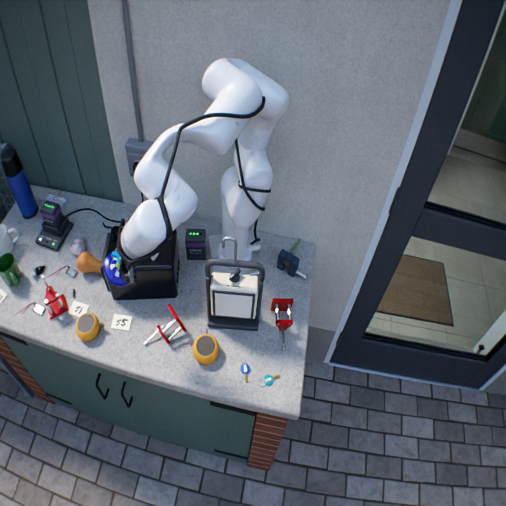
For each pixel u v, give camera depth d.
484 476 1.694
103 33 0.998
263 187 1.019
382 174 1.163
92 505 1.519
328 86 1.005
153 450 1.700
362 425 1.847
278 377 1.116
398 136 1.060
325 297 1.640
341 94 1.013
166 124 1.190
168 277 1.166
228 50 0.987
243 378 1.109
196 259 1.332
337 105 1.039
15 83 1.162
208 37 0.969
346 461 1.739
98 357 1.101
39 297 1.195
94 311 1.188
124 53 1.036
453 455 1.763
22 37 1.039
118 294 1.197
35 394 1.775
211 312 1.148
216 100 0.779
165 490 1.602
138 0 0.919
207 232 1.415
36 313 1.159
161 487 1.608
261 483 1.660
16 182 1.257
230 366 1.127
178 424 1.449
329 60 0.953
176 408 1.317
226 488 1.635
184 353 1.138
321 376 1.990
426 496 1.643
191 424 1.412
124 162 1.331
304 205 1.316
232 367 1.126
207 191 1.357
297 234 1.417
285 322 1.161
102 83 1.117
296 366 1.143
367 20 0.858
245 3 0.890
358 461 1.741
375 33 0.876
